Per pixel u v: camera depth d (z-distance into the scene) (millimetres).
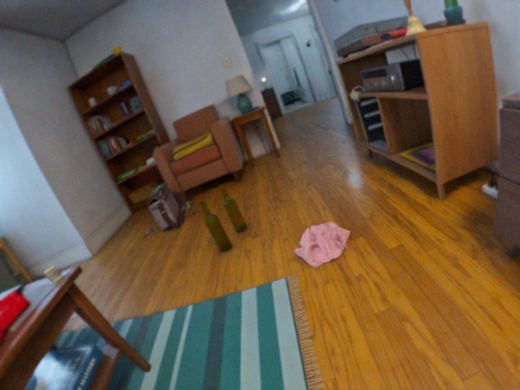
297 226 1286
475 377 392
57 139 1926
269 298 890
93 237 2077
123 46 2328
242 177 2445
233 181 2434
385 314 657
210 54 2487
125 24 2224
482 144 870
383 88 1168
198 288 1097
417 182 1222
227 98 2711
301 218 1344
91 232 2091
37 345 398
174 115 2733
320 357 614
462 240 761
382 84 1132
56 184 1805
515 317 450
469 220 826
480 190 943
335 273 893
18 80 1512
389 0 1242
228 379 629
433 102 790
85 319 588
